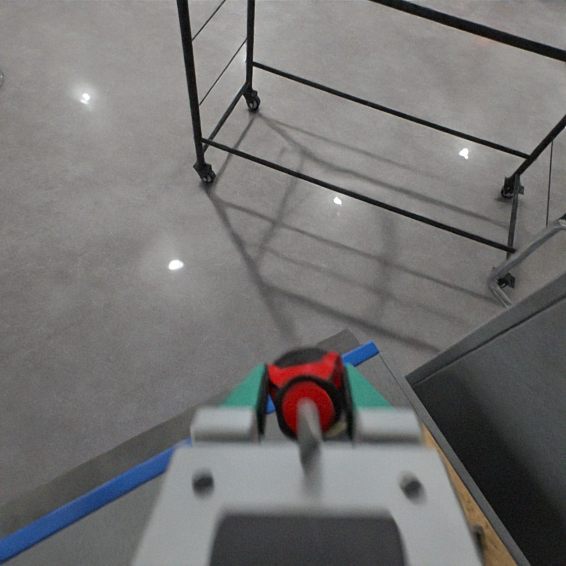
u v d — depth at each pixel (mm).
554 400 407
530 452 468
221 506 106
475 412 530
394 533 86
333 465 117
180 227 1477
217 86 1856
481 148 1869
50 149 1571
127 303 1315
